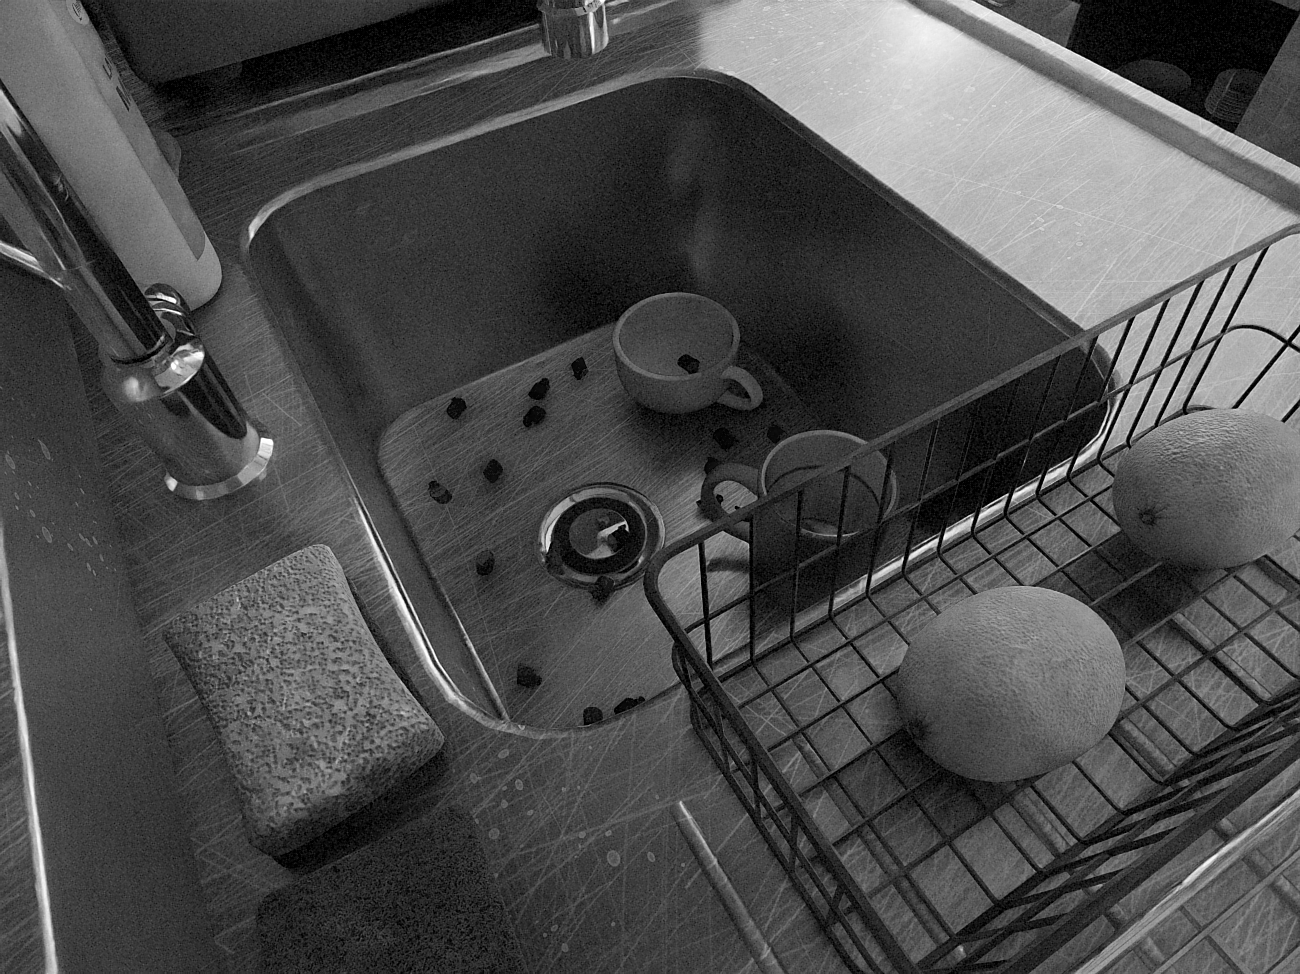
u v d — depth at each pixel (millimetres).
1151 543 305
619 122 602
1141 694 302
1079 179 493
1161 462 297
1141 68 1829
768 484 527
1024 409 464
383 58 598
